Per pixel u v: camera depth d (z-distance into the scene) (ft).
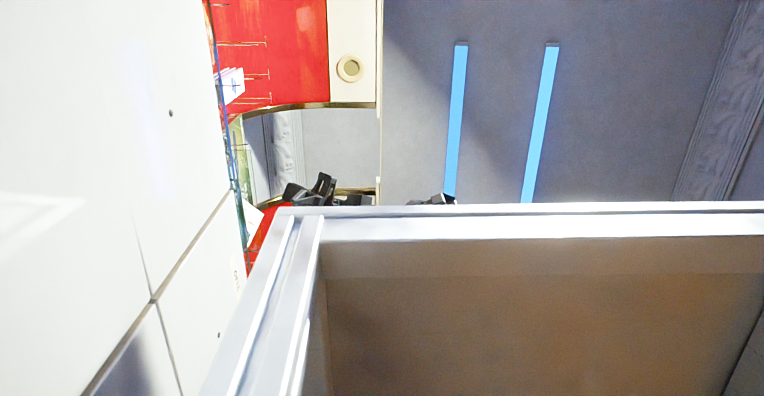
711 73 8.242
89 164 0.789
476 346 1.398
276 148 8.361
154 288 1.053
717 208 1.202
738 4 7.734
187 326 1.218
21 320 0.650
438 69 8.111
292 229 1.152
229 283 1.575
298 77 6.128
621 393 1.506
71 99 0.736
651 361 1.442
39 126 0.668
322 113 8.432
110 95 0.877
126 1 0.935
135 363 0.953
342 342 1.379
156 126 1.061
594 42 7.952
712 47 8.038
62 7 0.710
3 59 0.603
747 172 8.207
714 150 8.654
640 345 1.410
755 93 7.975
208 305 1.374
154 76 1.051
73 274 0.758
